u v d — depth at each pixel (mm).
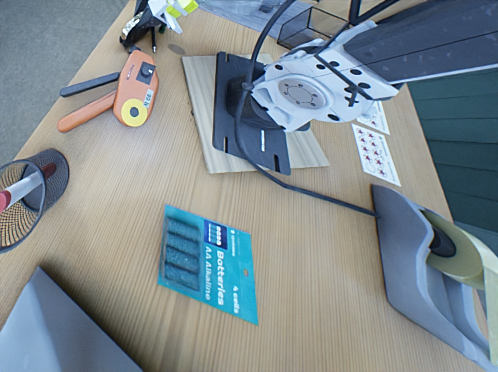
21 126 1104
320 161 275
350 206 250
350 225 245
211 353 189
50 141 292
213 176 271
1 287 210
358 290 214
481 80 714
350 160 285
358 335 197
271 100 241
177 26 241
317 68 164
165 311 203
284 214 249
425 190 267
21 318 171
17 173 268
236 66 348
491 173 611
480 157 642
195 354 189
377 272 222
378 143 298
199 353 189
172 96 335
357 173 276
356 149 294
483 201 603
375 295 212
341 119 169
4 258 222
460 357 191
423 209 239
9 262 221
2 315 200
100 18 1580
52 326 165
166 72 361
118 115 278
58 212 246
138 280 215
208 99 322
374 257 229
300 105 191
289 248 232
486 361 160
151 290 211
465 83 746
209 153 278
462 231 199
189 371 183
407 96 344
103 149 287
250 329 198
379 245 235
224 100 312
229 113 301
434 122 773
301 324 200
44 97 1201
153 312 203
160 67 366
